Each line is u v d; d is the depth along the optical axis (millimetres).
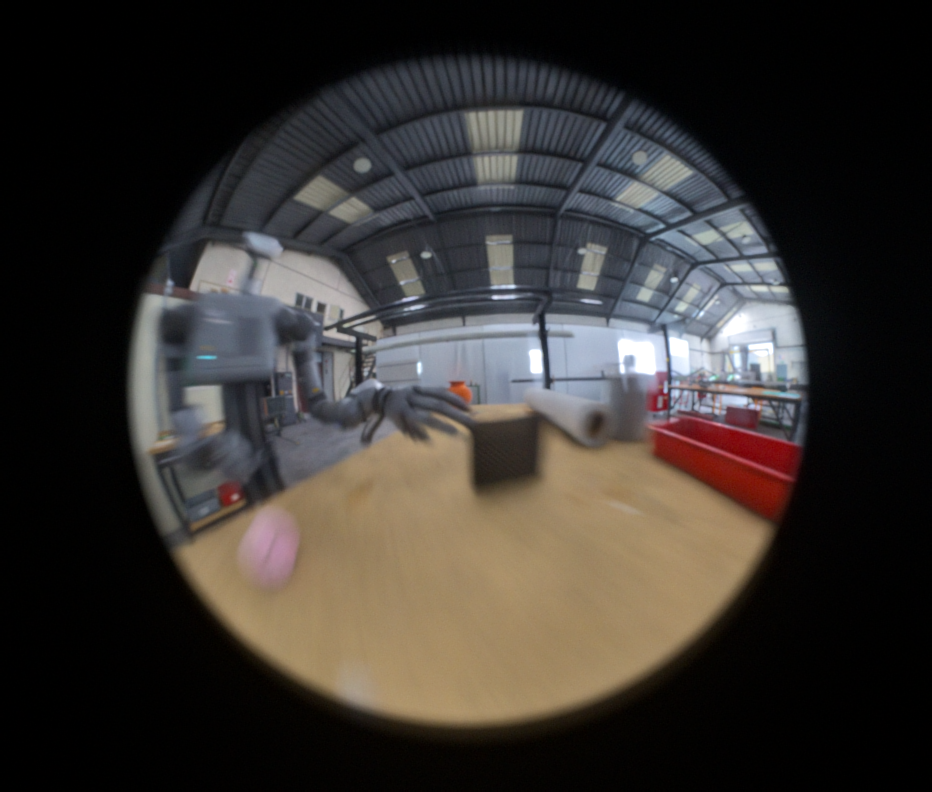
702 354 6348
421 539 183
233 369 176
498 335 4403
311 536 132
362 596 75
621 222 3035
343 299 6717
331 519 183
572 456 403
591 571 93
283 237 2079
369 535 173
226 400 210
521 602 81
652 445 282
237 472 85
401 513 238
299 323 356
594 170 1274
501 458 313
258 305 214
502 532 195
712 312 3841
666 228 1782
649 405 3232
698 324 5500
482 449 306
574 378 5413
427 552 160
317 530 148
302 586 53
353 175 1436
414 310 4031
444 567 137
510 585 106
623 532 126
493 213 4385
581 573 96
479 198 3518
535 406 923
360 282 6744
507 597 90
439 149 1332
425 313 9792
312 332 419
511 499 274
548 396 764
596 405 425
